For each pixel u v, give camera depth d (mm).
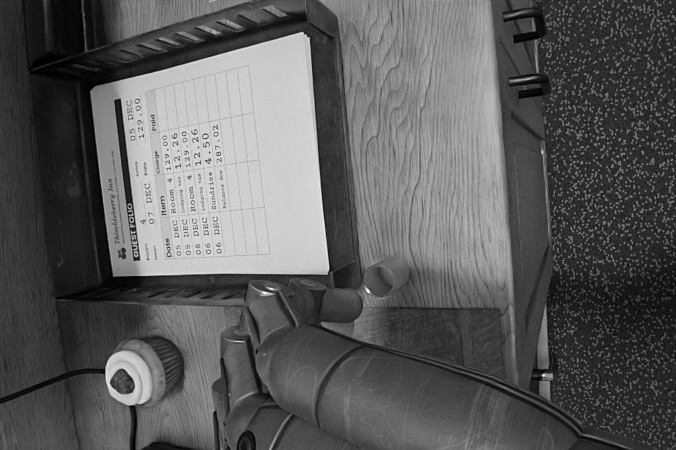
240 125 495
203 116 512
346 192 459
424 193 434
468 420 104
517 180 528
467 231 422
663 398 1171
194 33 468
